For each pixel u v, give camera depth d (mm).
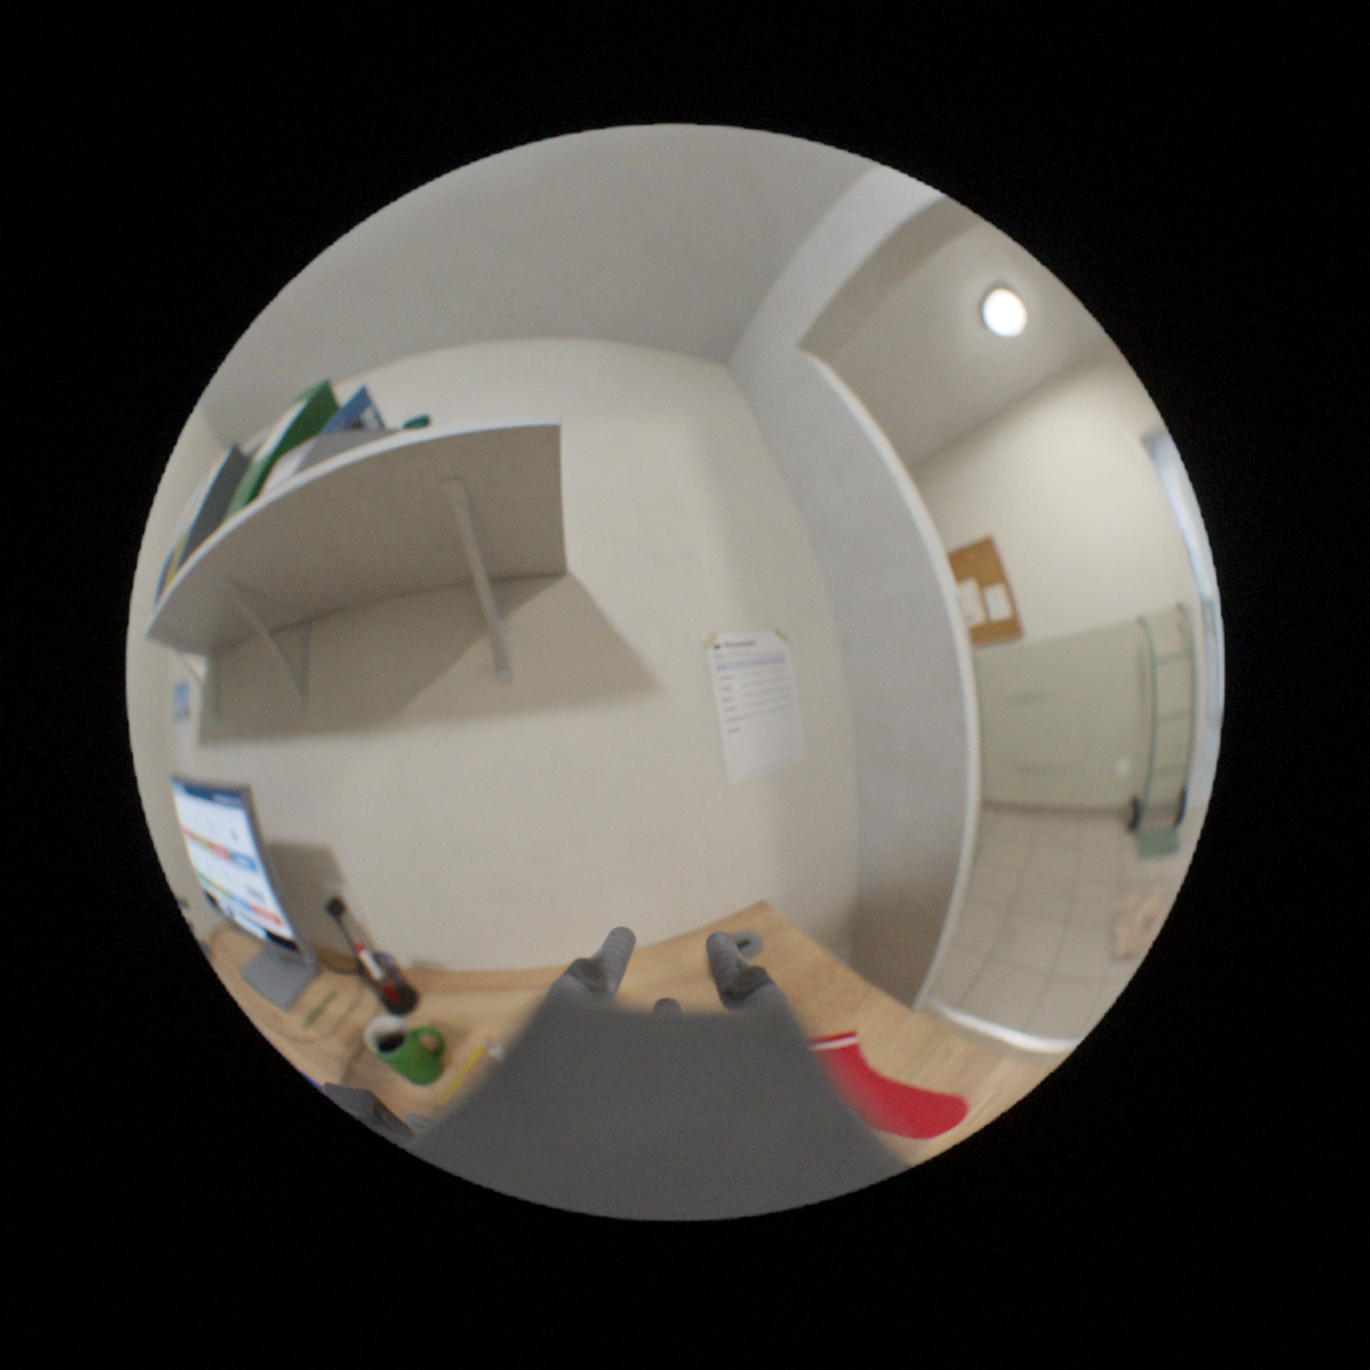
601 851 407
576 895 378
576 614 454
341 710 282
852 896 575
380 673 322
